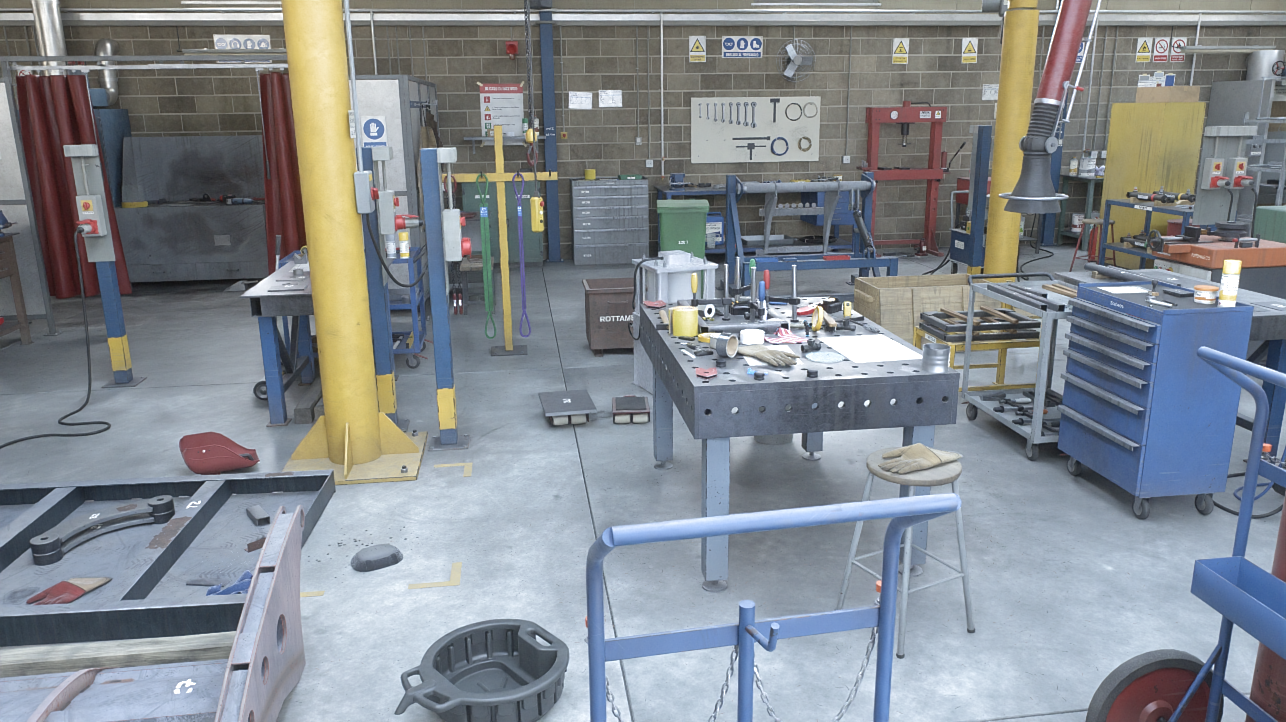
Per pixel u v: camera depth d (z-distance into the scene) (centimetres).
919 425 355.0
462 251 503.0
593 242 1129.4
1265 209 726.0
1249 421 493.2
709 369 355.1
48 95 776.2
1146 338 406.7
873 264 889.9
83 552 403.3
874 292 717.4
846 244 1148.5
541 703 286.2
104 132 996.5
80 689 287.7
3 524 431.7
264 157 790.1
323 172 457.3
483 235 699.1
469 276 958.8
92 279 805.8
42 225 796.8
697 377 349.5
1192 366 406.2
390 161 811.7
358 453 495.9
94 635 337.3
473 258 886.4
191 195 1066.6
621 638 158.8
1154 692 256.4
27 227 785.1
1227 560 238.6
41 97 767.3
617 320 710.9
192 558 396.7
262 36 1068.0
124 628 337.7
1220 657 249.3
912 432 361.8
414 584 375.7
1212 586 231.6
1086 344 444.2
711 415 342.4
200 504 426.4
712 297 607.8
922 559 376.4
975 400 549.0
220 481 452.7
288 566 305.9
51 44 1000.6
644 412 557.7
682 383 363.7
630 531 131.8
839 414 349.3
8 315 800.2
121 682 295.8
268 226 804.3
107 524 422.1
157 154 1050.8
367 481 477.8
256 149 1063.8
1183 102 964.7
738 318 446.3
